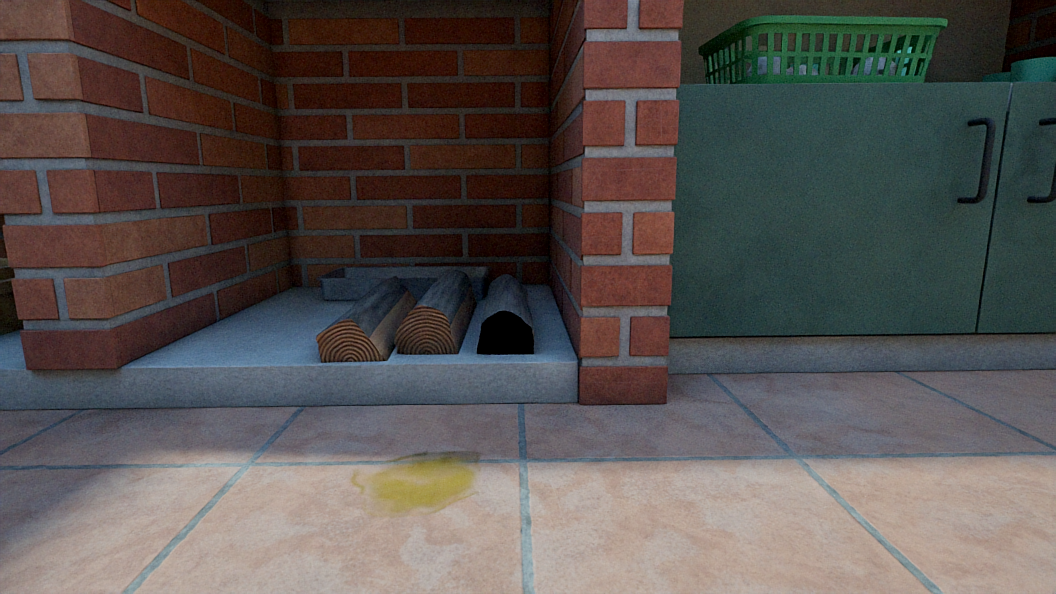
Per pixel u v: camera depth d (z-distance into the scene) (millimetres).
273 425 692
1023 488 535
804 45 1329
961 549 447
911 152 793
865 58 835
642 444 633
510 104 1250
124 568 434
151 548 458
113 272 730
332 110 1250
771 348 858
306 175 1276
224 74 1016
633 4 658
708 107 778
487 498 526
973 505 508
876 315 836
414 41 1222
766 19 803
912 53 839
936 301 833
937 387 799
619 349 735
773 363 862
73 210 691
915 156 794
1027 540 457
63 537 473
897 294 830
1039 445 621
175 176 863
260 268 1150
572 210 838
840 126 785
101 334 719
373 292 941
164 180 836
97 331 718
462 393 750
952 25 1325
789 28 814
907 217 809
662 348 732
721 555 442
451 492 535
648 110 677
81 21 677
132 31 768
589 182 692
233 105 1052
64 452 626
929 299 832
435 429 677
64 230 696
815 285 826
